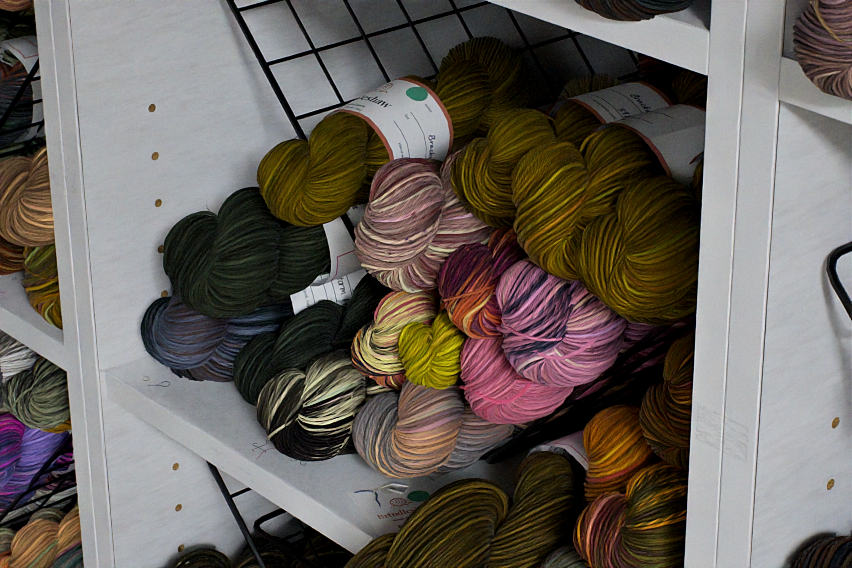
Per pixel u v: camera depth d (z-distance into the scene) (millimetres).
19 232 1386
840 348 971
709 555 995
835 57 812
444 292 1183
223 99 1395
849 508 1019
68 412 1512
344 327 1334
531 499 1136
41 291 1438
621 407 1135
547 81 1435
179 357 1354
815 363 962
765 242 912
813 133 907
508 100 1345
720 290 940
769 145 894
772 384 945
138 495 1455
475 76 1332
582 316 1132
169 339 1349
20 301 1495
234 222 1304
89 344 1395
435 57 1507
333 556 1466
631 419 1114
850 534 1026
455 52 1355
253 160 1428
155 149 1372
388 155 1288
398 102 1296
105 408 1413
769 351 936
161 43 1349
